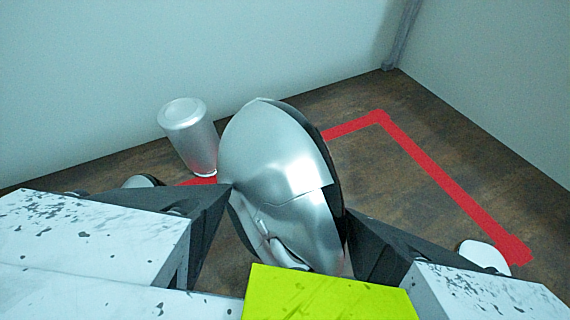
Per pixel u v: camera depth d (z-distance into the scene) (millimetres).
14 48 282
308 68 484
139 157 429
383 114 471
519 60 353
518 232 320
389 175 384
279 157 109
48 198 57
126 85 363
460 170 384
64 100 343
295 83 498
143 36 326
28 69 301
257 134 119
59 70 315
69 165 419
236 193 127
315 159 108
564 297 273
